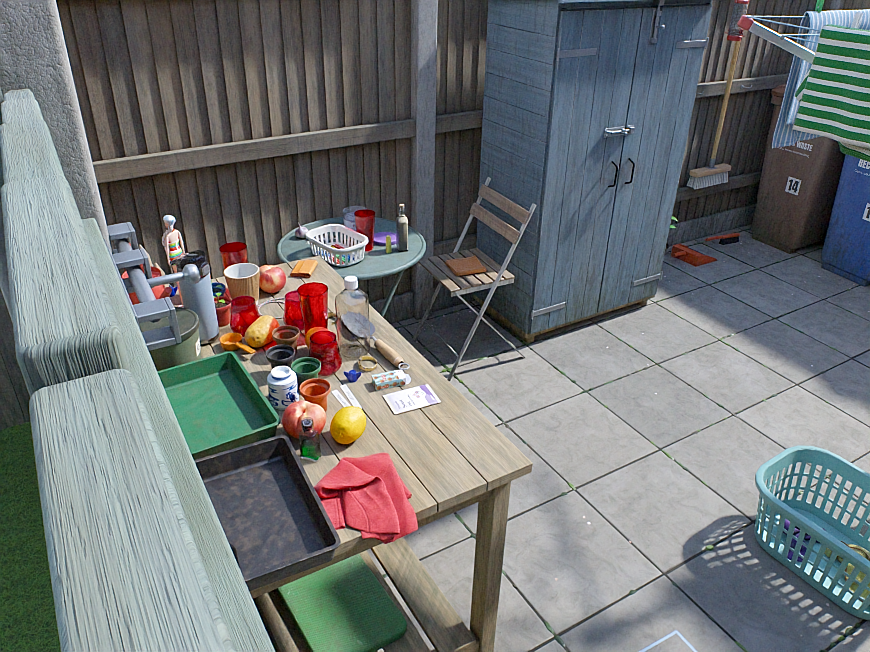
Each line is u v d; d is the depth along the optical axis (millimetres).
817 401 3081
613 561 2289
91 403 114
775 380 3221
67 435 107
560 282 3333
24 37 527
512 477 1457
